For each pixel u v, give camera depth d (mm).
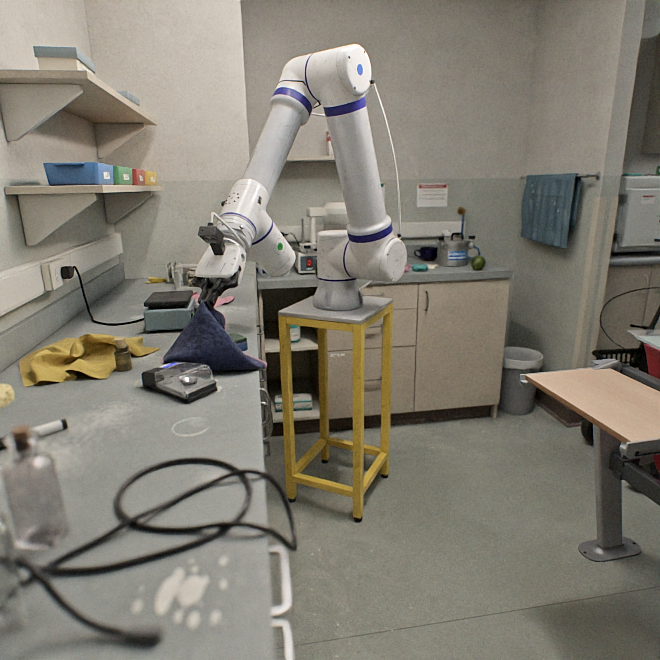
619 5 2122
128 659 413
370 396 2555
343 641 1415
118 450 746
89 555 532
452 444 2482
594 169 2344
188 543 539
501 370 2641
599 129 2293
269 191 1418
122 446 758
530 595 1562
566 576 1635
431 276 2411
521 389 2728
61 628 443
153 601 472
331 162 2748
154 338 1302
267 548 540
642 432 1072
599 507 1675
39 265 1273
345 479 2200
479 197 2944
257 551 535
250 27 2497
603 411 1174
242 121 2066
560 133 2581
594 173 2345
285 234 2744
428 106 2749
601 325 2382
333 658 1364
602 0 2220
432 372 2575
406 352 2518
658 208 2519
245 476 661
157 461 715
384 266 1639
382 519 1932
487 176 2916
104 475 681
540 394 2896
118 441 773
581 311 2499
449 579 1632
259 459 717
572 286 2560
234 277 1093
